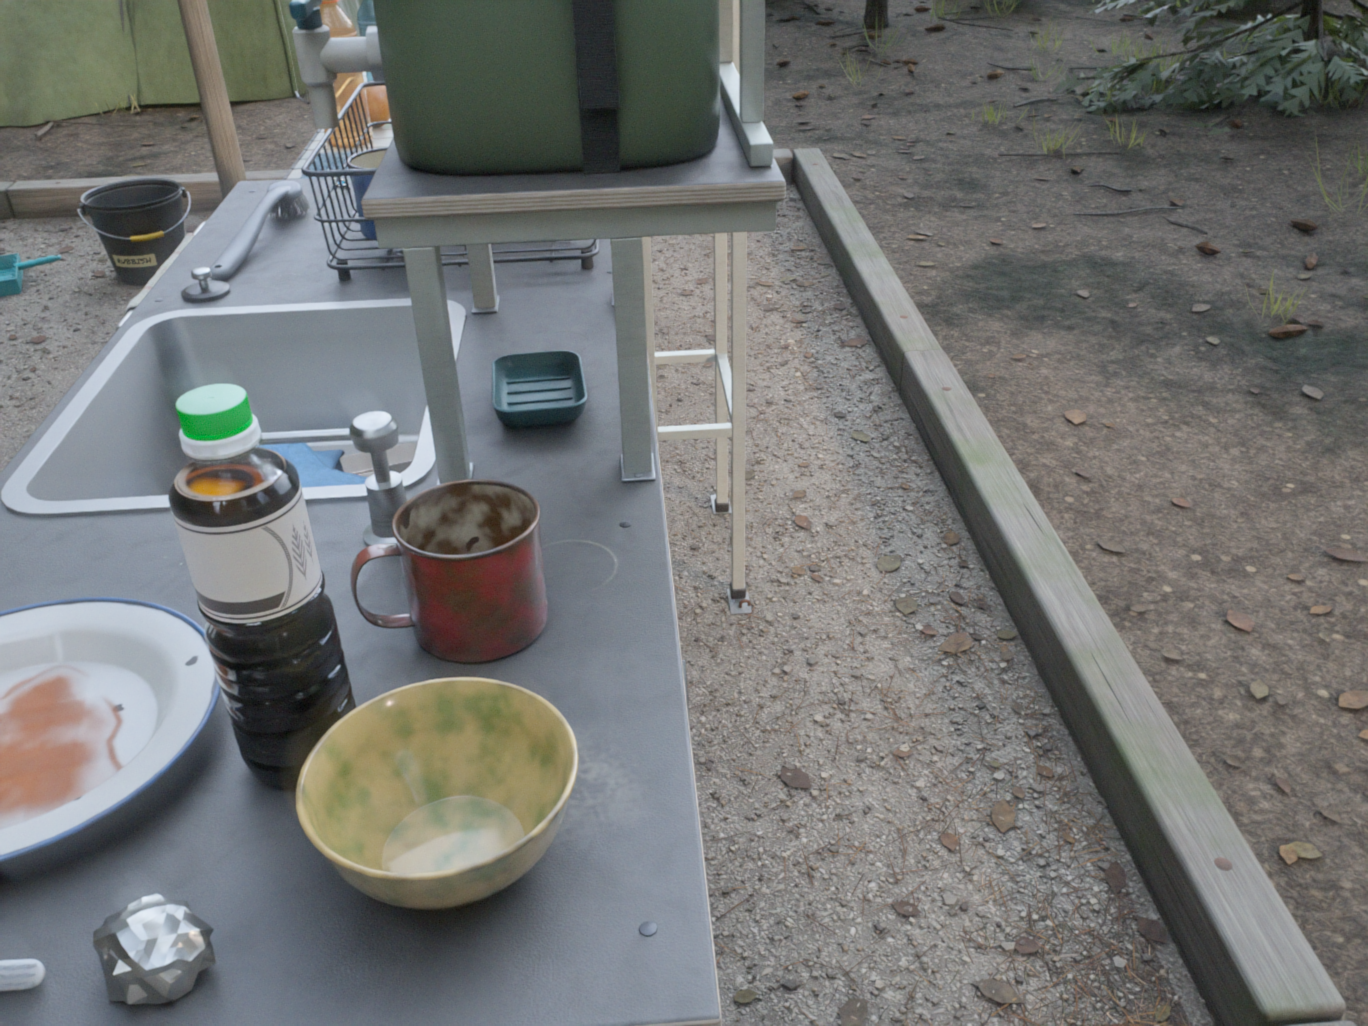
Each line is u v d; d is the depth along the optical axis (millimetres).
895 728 1888
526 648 732
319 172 1174
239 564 554
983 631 2094
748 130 827
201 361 1207
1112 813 1723
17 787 635
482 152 795
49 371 3092
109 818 621
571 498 881
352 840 580
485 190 780
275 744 612
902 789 1779
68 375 3069
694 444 2688
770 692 1970
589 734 666
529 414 963
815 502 2468
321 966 541
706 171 805
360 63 893
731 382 1970
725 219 803
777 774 1809
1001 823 1714
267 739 611
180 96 5270
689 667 2028
